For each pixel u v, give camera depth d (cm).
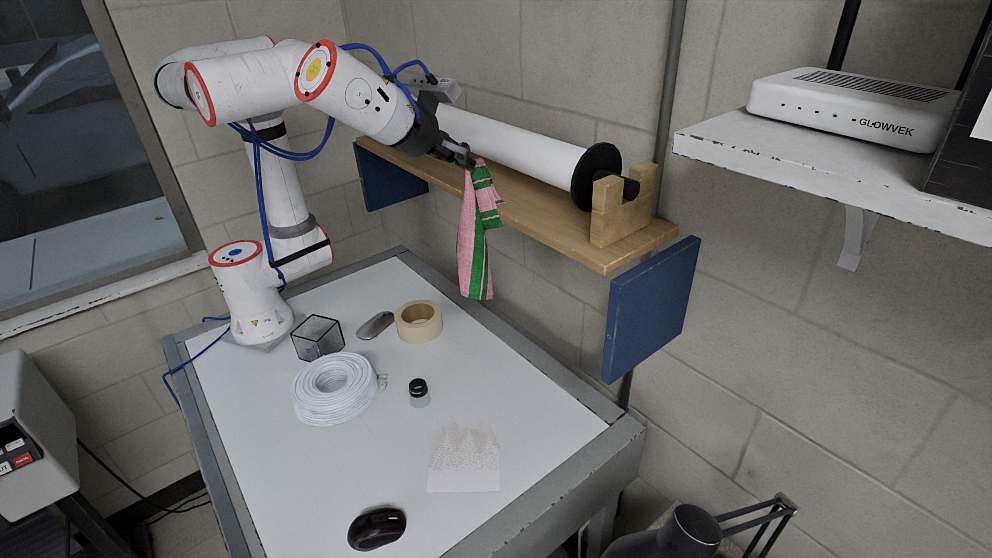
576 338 117.2
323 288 137.3
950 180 31.8
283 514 81.3
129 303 146.5
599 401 98.3
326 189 170.8
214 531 174.6
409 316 121.5
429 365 109.6
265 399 103.3
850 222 56.2
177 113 134.2
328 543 76.8
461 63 111.6
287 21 141.4
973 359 55.1
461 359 110.7
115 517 171.3
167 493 180.5
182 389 106.1
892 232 57.1
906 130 38.2
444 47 114.4
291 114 153.1
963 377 56.6
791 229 66.7
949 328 56.0
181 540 172.1
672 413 100.3
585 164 73.7
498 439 92.1
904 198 33.6
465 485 84.0
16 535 118.4
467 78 112.0
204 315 162.4
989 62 28.1
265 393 104.7
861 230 56.1
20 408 103.7
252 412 100.4
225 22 132.1
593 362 115.4
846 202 36.7
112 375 151.8
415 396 98.0
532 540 81.3
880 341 62.8
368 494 83.8
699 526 49.0
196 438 94.7
